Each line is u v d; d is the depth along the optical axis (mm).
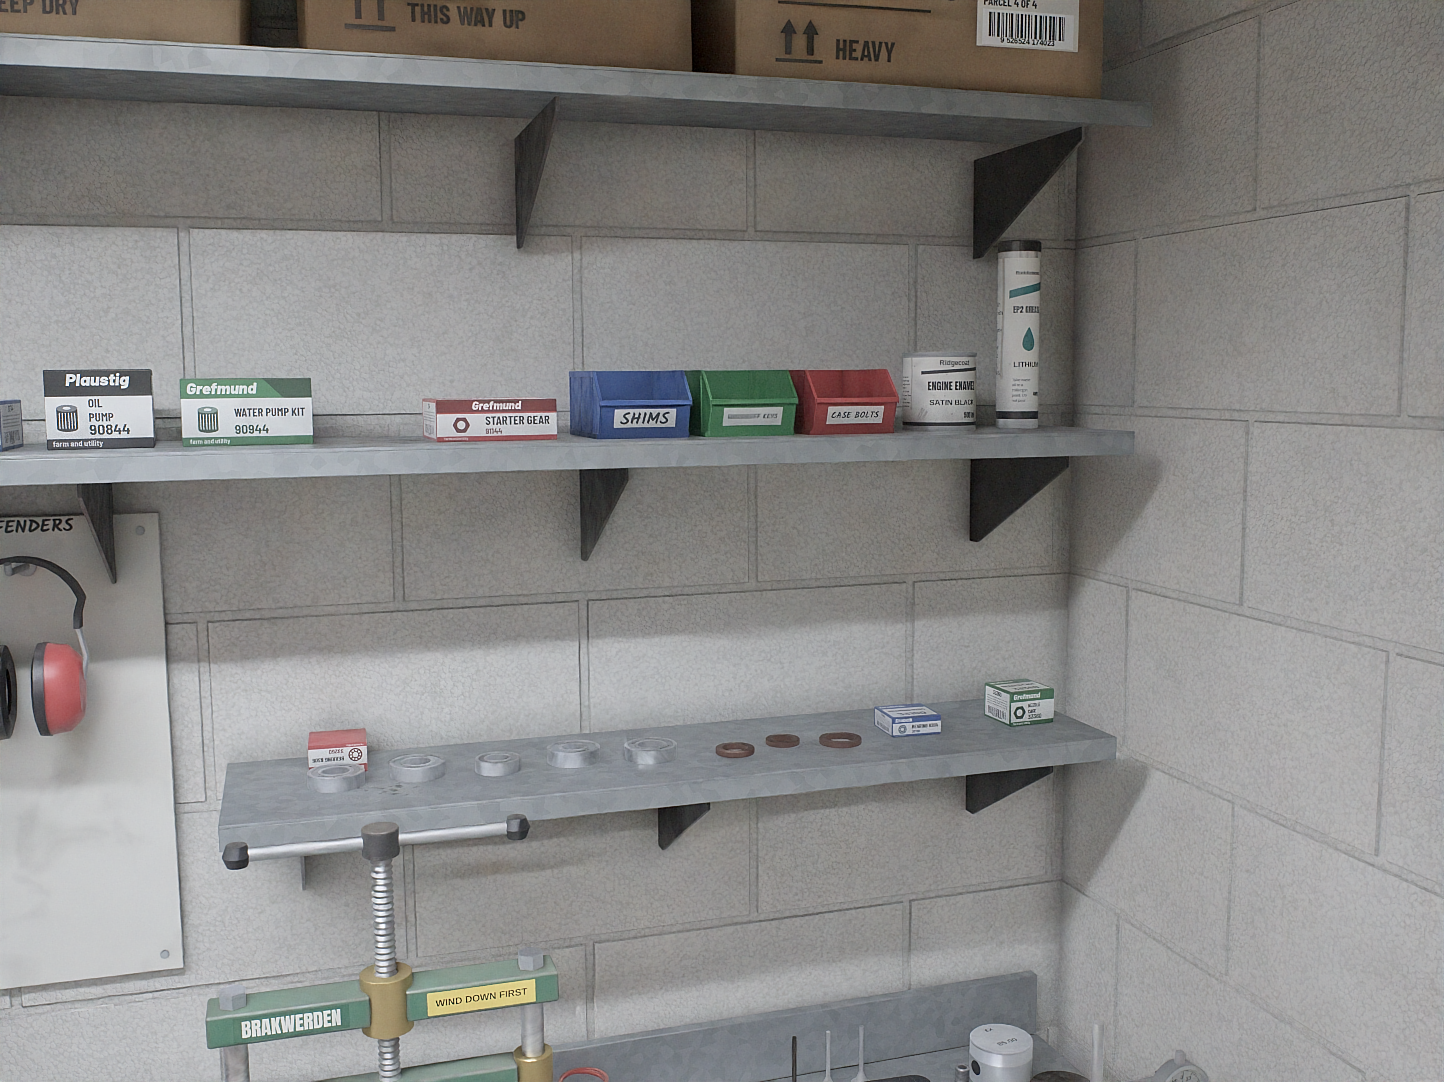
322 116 1558
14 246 1475
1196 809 1666
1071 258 1872
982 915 1937
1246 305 1542
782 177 1733
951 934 1924
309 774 1497
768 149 1724
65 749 1532
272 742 1613
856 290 1779
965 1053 1910
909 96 1476
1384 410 1353
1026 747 1652
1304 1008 1494
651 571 1734
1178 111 1644
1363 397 1379
